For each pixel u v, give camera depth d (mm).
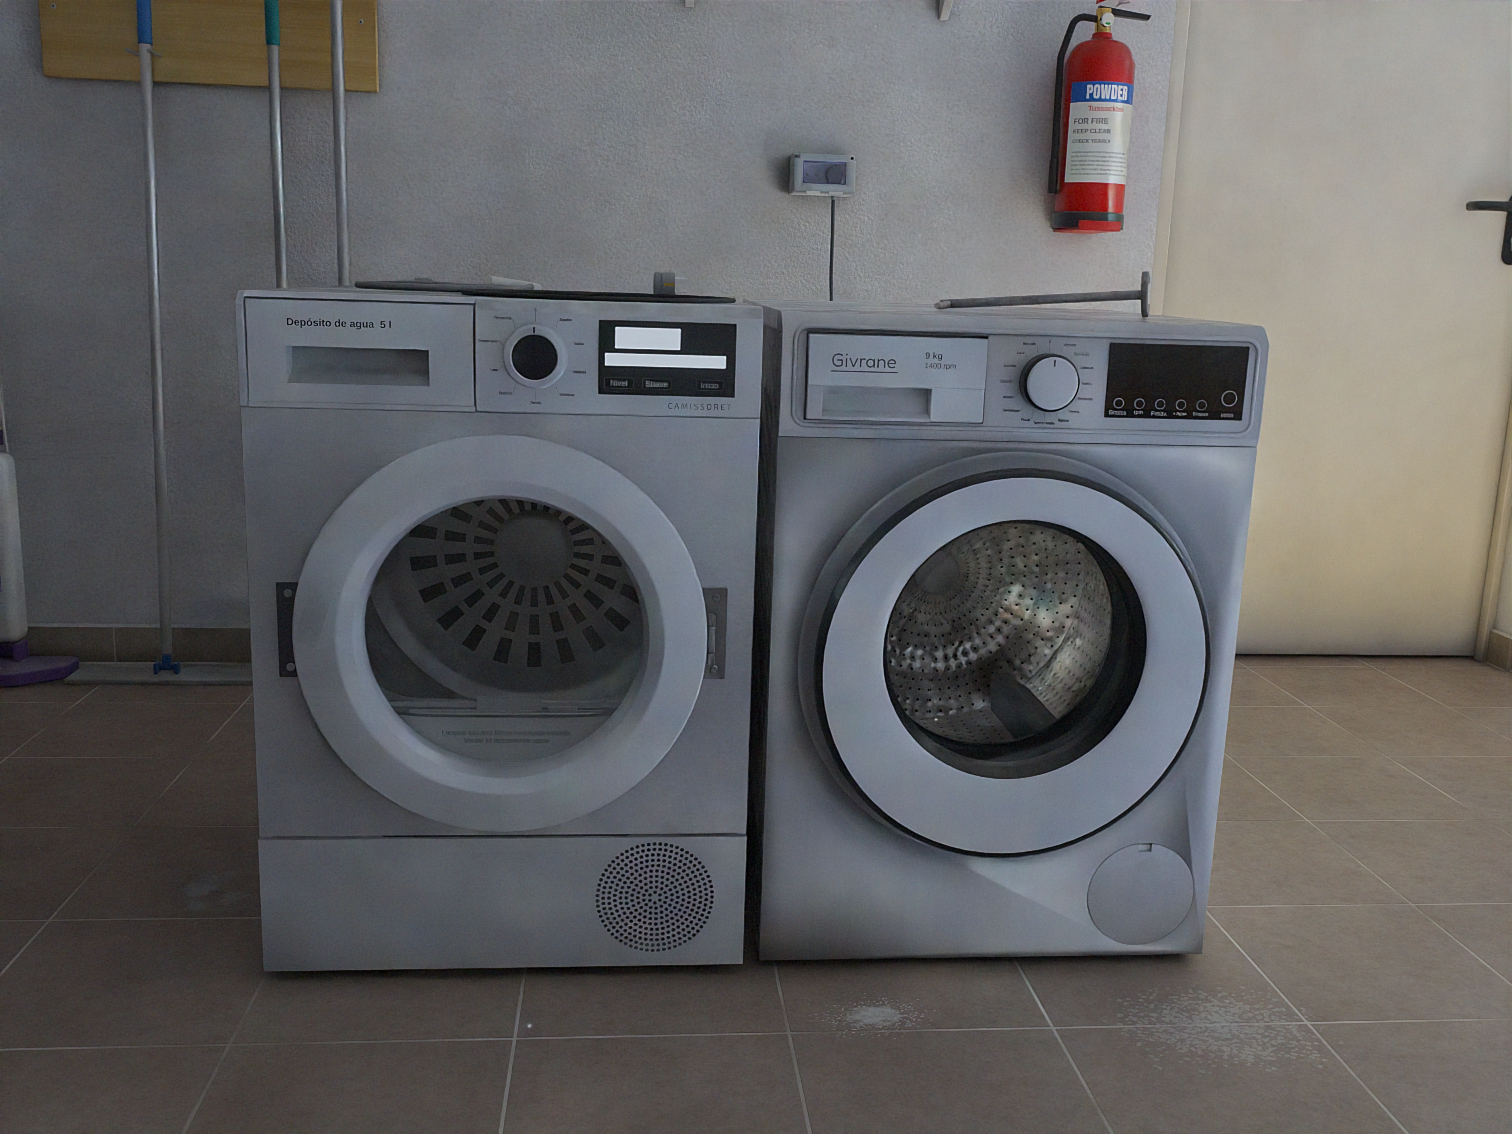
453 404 1607
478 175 2938
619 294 1983
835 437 1672
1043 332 1654
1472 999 1793
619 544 1618
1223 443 1710
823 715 1688
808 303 2012
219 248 2920
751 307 1629
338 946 1731
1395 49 3168
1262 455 3339
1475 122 3220
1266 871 2168
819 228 3027
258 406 1587
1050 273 3094
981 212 3052
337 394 1592
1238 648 3436
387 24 2861
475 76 2897
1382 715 2998
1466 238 3275
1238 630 3427
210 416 2989
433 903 1731
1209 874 1835
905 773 1715
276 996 1702
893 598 1668
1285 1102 1550
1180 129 3160
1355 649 3466
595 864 1740
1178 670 1718
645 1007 1705
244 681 2941
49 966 1756
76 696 2831
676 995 1735
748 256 3025
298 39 2834
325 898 1716
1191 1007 1749
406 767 1645
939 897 1806
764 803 1762
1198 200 3198
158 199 2889
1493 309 3317
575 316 1598
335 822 1700
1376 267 3269
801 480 1671
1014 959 1858
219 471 3015
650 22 2907
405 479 1578
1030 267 3088
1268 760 2684
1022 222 3065
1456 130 3220
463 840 1718
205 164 2884
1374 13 3147
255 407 1589
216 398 2983
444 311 1584
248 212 2911
